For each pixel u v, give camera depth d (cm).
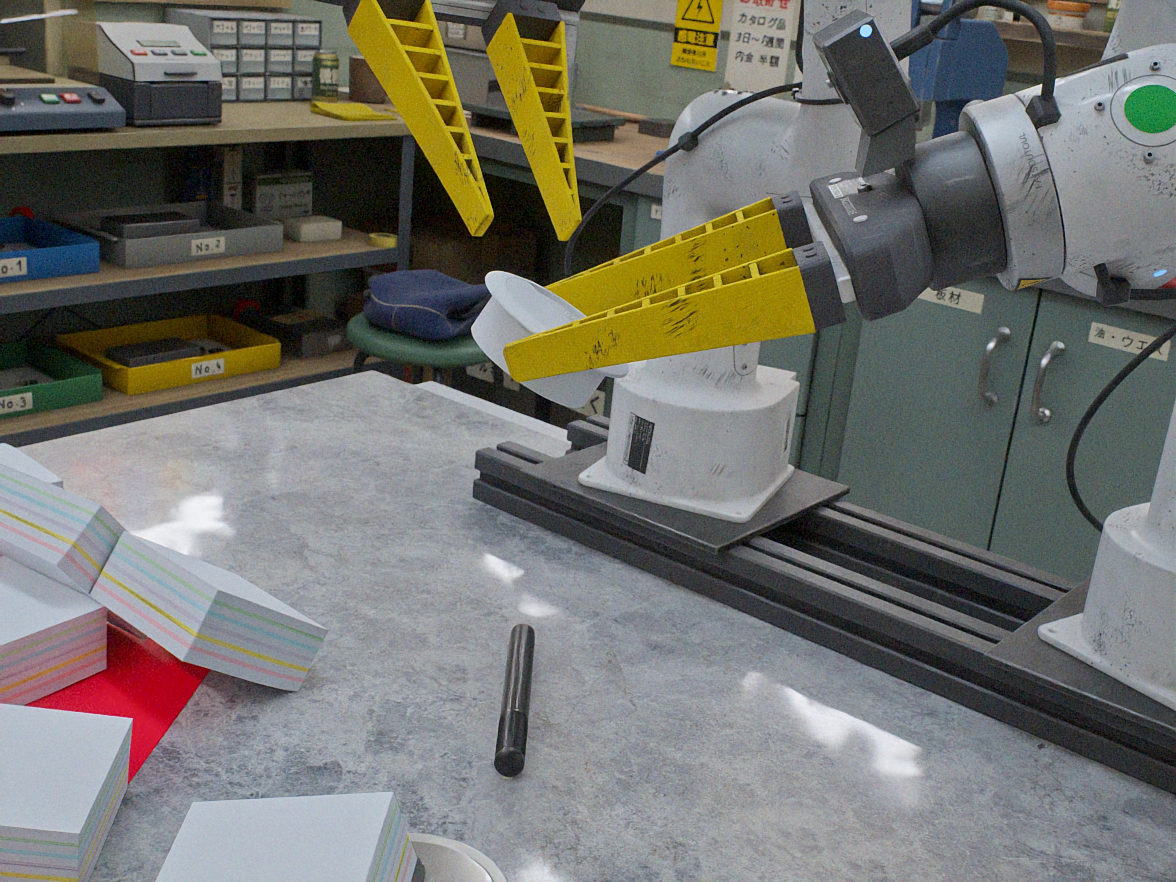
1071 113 54.5
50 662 76.0
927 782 77.6
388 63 64.8
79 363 249.7
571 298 64.4
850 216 55.7
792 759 78.6
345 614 89.9
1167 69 54.3
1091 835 74.3
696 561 98.0
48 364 257.0
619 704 82.5
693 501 99.6
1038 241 55.1
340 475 112.2
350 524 103.3
